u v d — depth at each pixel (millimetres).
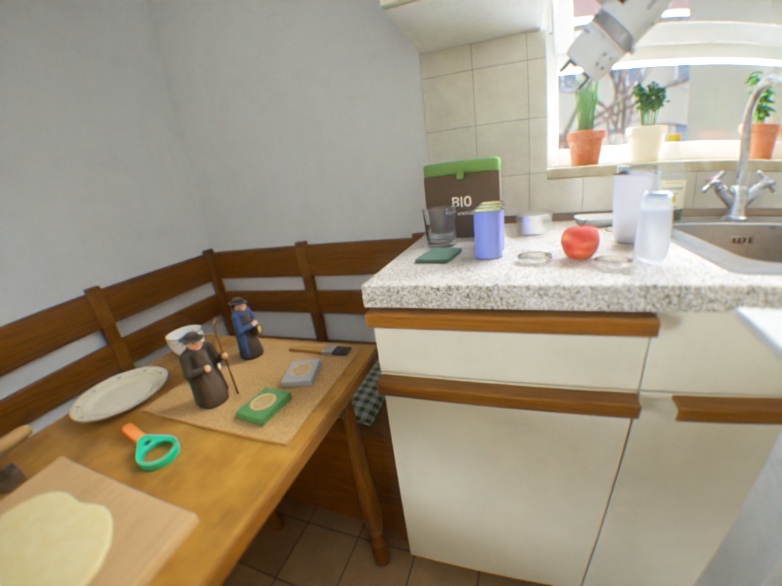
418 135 972
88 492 370
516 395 520
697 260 468
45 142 822
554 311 470
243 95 1099
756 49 718
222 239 1388
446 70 872
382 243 1108
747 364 407
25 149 774
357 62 942
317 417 502
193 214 1347
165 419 534
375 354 685
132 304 1079
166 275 1201
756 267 404
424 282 524
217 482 398
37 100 783
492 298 481
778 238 648
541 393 516
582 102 855
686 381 448
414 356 592
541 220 757
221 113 1155
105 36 937
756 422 400
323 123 1050
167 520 330
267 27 979
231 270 1387
